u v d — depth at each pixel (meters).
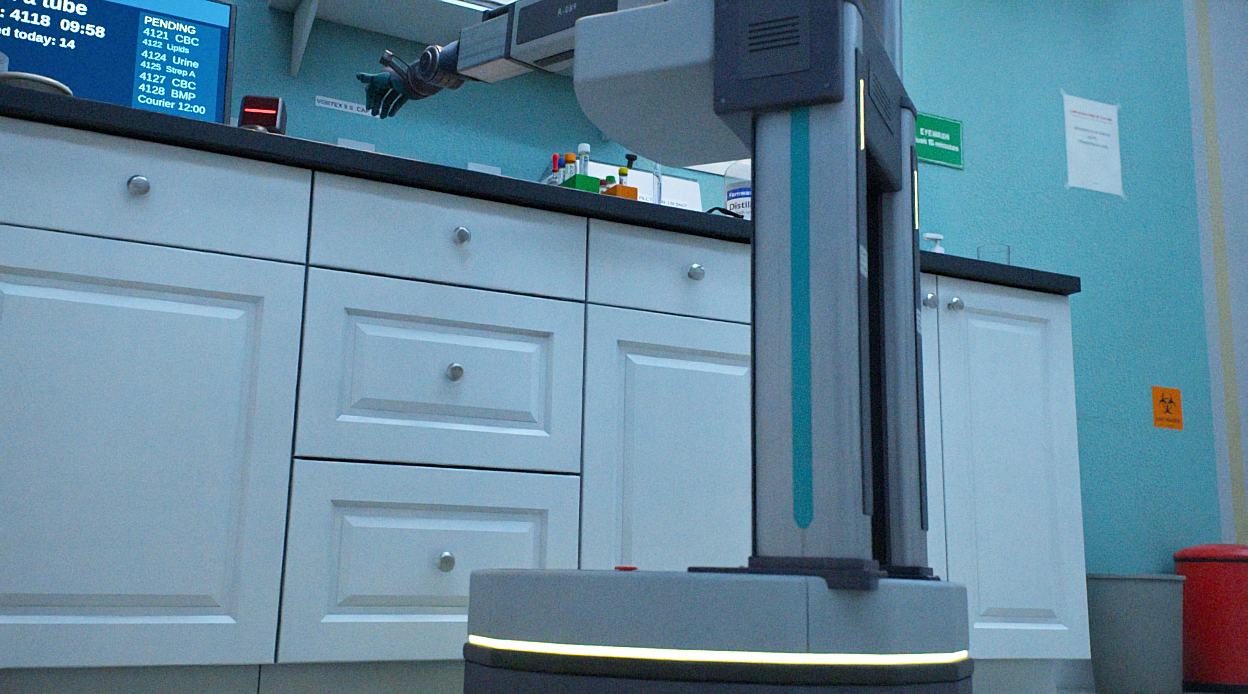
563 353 2.096
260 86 2.578
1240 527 3.723
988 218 3.470
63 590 1.694
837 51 1.411
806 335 1.379
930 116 3.428
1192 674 3.368
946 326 2.501
